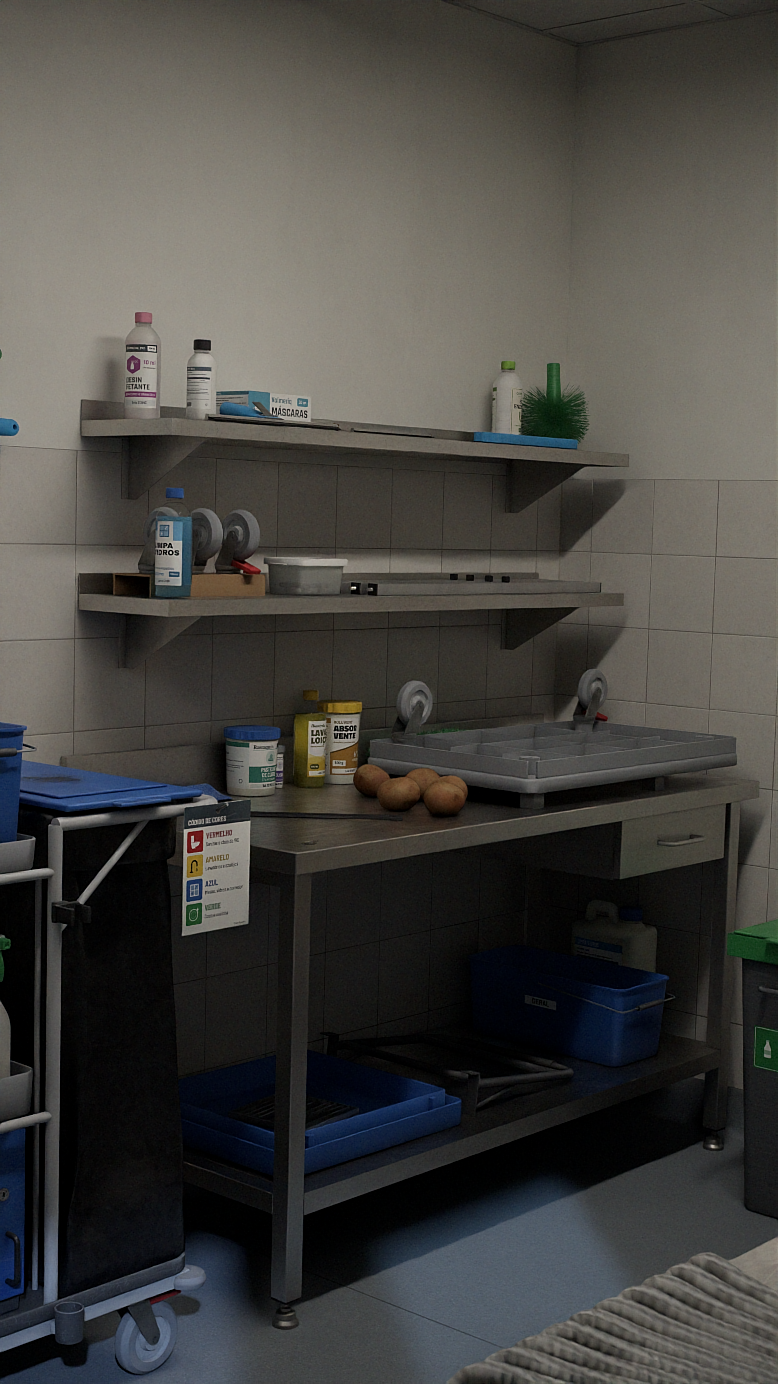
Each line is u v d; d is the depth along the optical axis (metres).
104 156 3.623
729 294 4.423
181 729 3.886
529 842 4.166
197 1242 3.755
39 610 3.595
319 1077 4.003
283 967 3.314
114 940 3.116
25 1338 2.917
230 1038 4.059
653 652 4.612
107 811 3.009
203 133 3.802
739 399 4.418
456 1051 4.244
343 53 4.077
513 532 4.641
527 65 4.540
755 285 4.376
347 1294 3.522
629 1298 1.376
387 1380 3.170
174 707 3.867
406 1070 4.141
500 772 3.835
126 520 3.735
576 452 4.368
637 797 4.023
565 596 4.380
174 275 3.776
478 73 4.410
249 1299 3.486
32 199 3.507
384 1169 3.520
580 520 4.738
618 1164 4.287
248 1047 4.102
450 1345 3.313
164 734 3.853
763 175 4.348
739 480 4.430
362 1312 3.443
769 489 4.377
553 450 4.304
